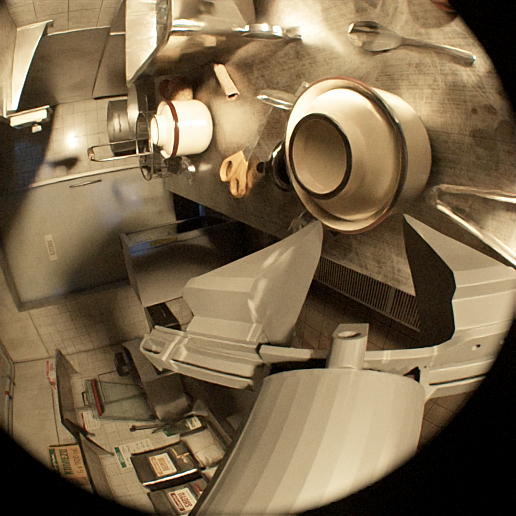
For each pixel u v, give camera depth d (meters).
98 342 2.403
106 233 2.401
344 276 1.323
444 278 0.065
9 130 1.672
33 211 2.026
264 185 0.445
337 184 0.195
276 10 0.315
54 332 2.159
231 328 0.096
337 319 1.402
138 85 0.986
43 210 2.073
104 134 2.096
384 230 0.263
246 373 0.091
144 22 0.515
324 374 0.055
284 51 0.331
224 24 0.324
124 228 2.476
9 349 1.916
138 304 2.544
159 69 0.483
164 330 0.117
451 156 0.177
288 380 0.060
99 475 0.929
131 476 1.060
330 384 0.052
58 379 1.583
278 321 0.106
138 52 0.532
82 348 2.326
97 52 0.954
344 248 0.320
